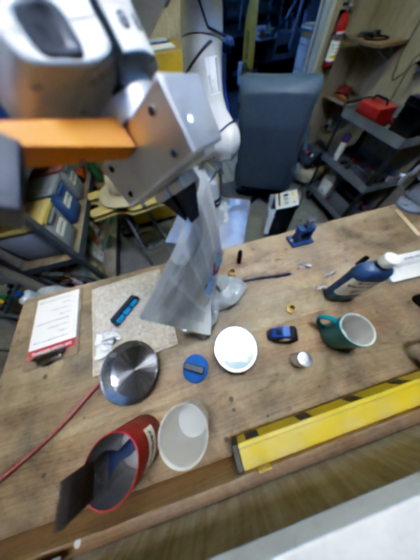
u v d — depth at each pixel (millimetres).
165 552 219
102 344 471
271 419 387
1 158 86
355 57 1531
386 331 464
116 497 278
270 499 248
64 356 476
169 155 145
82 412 413
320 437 309
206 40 390
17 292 893
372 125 1216
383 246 600
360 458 271
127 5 116
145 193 191
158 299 203
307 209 1995
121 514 286
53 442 388
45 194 1053
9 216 95
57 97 113
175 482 328
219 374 436
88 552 257
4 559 268
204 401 410
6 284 915
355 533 144
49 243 1035
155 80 111
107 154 142
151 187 180
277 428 323
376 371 420
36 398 432
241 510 245
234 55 3668
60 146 109
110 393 404
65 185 1285
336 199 1708
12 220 101
